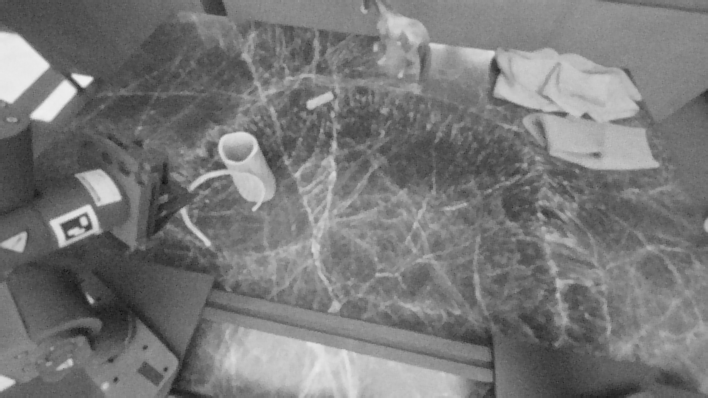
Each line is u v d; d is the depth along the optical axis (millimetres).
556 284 439
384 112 619
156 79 662
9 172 155
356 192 517
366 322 372
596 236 480
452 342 362
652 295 433
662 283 442
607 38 879
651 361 389
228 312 375
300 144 571
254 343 393
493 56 724
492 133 593
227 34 755
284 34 759
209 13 1112
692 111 1705
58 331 241
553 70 667
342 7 964
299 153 560
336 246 465
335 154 560
